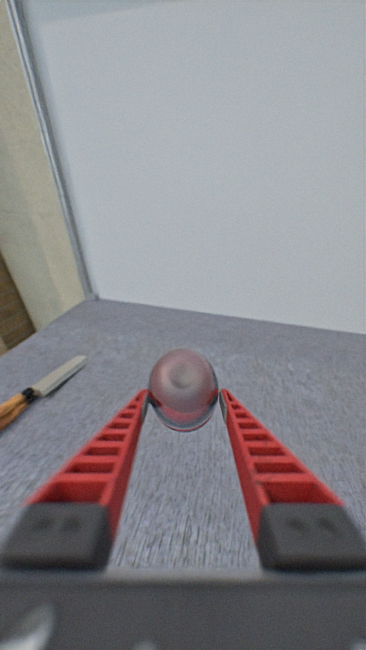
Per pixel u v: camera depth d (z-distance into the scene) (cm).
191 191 70.8
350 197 61.9
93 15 54.8
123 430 9.7
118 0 52.4
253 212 69.8
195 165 66.7
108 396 55.8
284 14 47.7
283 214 68.1
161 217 77.5
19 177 92.0
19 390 56.9
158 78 58.1
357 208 62.9
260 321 89.4
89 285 101.5
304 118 55.6
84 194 79.7
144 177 71.9
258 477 7.3
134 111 63.2
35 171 89.1
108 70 59.7
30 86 63.7
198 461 42.9
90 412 51.8
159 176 70.7
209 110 59.1
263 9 48.0
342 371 65.4
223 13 49.7
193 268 85.1
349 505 37.4
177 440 46.4
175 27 52.6
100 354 69.8
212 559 31.6
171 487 39.1
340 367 66.9
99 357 68.5
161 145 66.0
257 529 6.7
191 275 86.9
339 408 54.1
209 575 5.3
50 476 40.2
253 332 82.4
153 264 88.4
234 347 74.3
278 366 66.7
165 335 79.5
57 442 45.6
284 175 62.8
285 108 55.5
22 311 134.2
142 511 36.1
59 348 72.0
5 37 68.6
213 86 56.5
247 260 78.4
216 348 73.6
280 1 46.9
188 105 59.6
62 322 85.7
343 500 38.0
